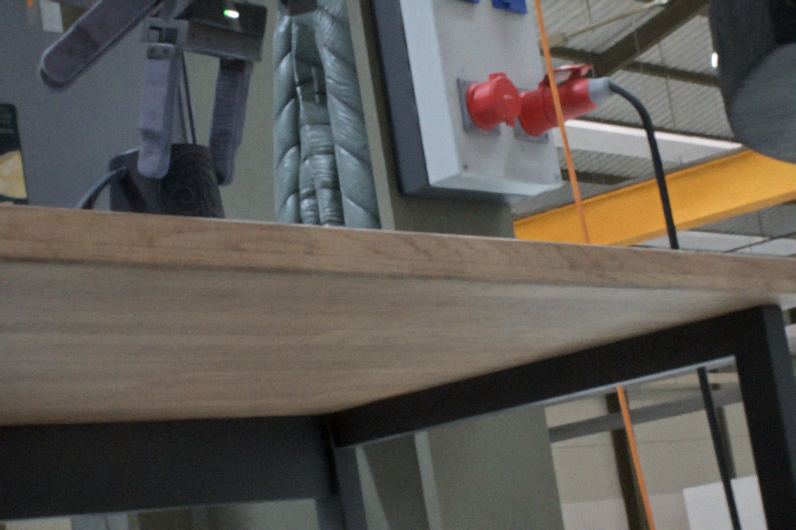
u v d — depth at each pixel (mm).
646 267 1935
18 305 1513
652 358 2270
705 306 2121
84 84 1884
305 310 1742
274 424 2501
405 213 3134
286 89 3297
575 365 2335
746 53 1425
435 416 2462
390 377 2300
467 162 3075
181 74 1982
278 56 3316
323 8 3279
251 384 2171
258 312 1714
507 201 3300
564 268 1833
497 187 3179
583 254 1861
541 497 3229
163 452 2353
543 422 3278
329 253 1597
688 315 2172
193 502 2370
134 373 1954
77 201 1843
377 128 3135
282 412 2477
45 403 2066
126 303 1575
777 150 1708
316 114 3264
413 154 3114
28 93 1827
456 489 3075
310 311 1752
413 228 3141
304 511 3398
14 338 1653
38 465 2211
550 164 3239
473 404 2426
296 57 3291
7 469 2178
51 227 1387
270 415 2489
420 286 1712
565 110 3149
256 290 1608
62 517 2230
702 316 2198
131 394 2100
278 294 1642
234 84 1753
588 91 3125
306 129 3252
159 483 2337
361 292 1696
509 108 3085
